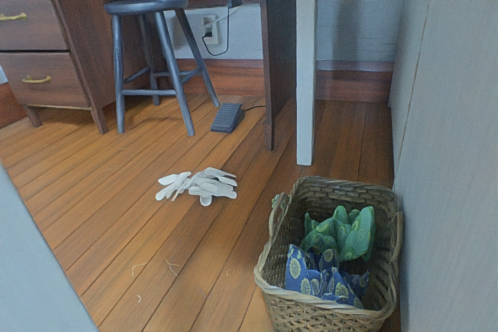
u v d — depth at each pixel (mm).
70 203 894
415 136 555
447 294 280
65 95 1199
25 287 148
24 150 1200
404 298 475
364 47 1308
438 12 475
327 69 1382
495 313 187
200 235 755
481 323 204
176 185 905
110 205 875
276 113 1056
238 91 1564
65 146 1208
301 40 798
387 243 561
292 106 1411
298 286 484
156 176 987
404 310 463
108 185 960
